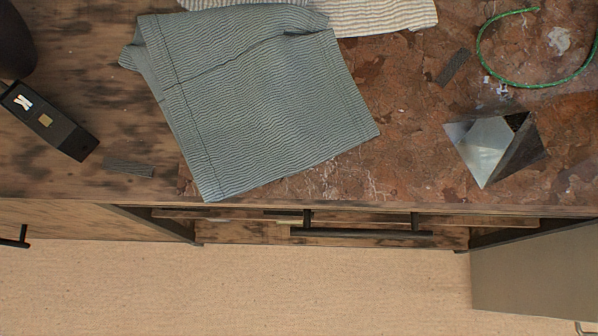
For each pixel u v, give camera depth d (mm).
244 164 464
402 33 504
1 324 1144
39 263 1180
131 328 1138
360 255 1176
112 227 854
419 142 472
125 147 476
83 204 617
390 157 469
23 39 450
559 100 482
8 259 1183
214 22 476
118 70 498
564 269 745
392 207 457
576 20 505
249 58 473
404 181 462
